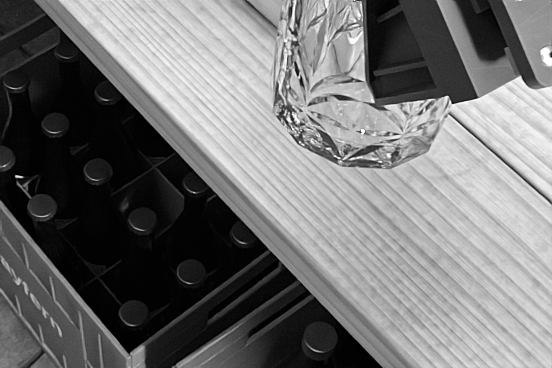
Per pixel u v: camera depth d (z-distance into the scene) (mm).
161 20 565
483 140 525
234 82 539
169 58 547
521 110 537
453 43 310
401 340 449
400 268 473
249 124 522
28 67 1245
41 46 1551
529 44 293
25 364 1229
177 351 1012
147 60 546
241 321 924
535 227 490
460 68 311
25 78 1175
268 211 490
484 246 482
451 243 483
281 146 514
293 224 485
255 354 1010
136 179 1263
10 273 1156
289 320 1007
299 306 1004
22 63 1235
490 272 473
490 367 442
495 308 461
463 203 497
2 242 1110
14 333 1250
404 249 479
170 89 534
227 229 1348
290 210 490
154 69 542
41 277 1057
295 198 495
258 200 493
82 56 1308
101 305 1216
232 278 996
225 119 523
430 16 314
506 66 315
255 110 528
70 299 990
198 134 516
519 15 294
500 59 314
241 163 506
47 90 1302
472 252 480
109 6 569
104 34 556
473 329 454
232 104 530
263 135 518
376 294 463
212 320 1032
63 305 1042
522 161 515
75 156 1288
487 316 458
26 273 1092
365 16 364
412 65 360
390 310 459
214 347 916
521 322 457
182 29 561
